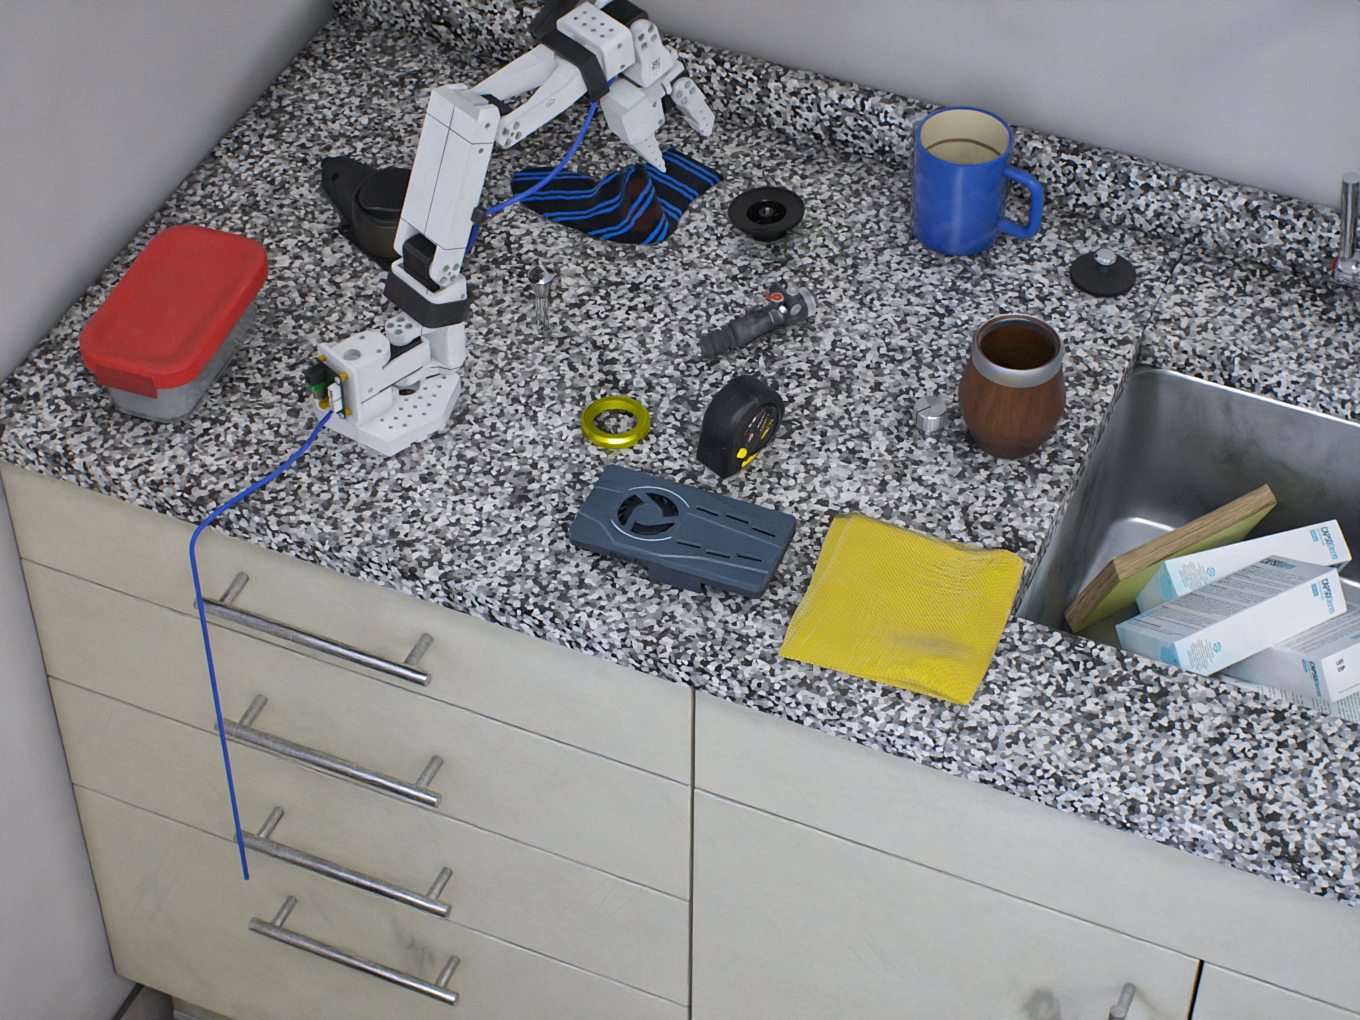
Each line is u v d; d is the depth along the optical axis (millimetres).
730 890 2219
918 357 2237
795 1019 2301
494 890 2356
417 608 2143
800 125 2423
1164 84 2270
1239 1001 2054
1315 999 2020
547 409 2192
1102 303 2285
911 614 2034
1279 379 2232
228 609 2173
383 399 2156
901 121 2375
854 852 2122
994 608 2036
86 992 2676
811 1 2359
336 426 2167
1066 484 2137
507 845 2304
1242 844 1898
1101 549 2367
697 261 2319
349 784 2340
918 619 2030
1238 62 2228
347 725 2284
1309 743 1958
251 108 2460
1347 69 2192
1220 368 2249
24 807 2453
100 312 2166
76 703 2428
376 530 2098
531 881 2324
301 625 2218
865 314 2273
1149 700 1985
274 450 2157
